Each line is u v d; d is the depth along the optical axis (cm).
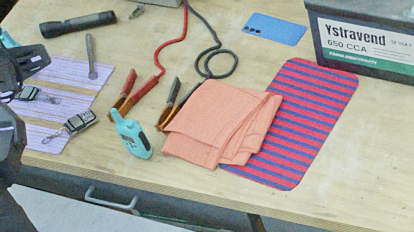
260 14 156.1
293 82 143.8
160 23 156.6
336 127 137.0
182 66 148.7
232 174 132.1
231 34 153.3
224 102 137.6
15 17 160.6
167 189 132.9
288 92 142.3
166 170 133.6
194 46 151.9
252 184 130.6
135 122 129.0
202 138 133.2
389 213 125.2
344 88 142.0
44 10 161.4
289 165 132.0
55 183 150.4
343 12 129.7
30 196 142.7
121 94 142.2
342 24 132.8
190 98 138.9
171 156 135.4
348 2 129.6
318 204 127.2
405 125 136.2
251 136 133.2
